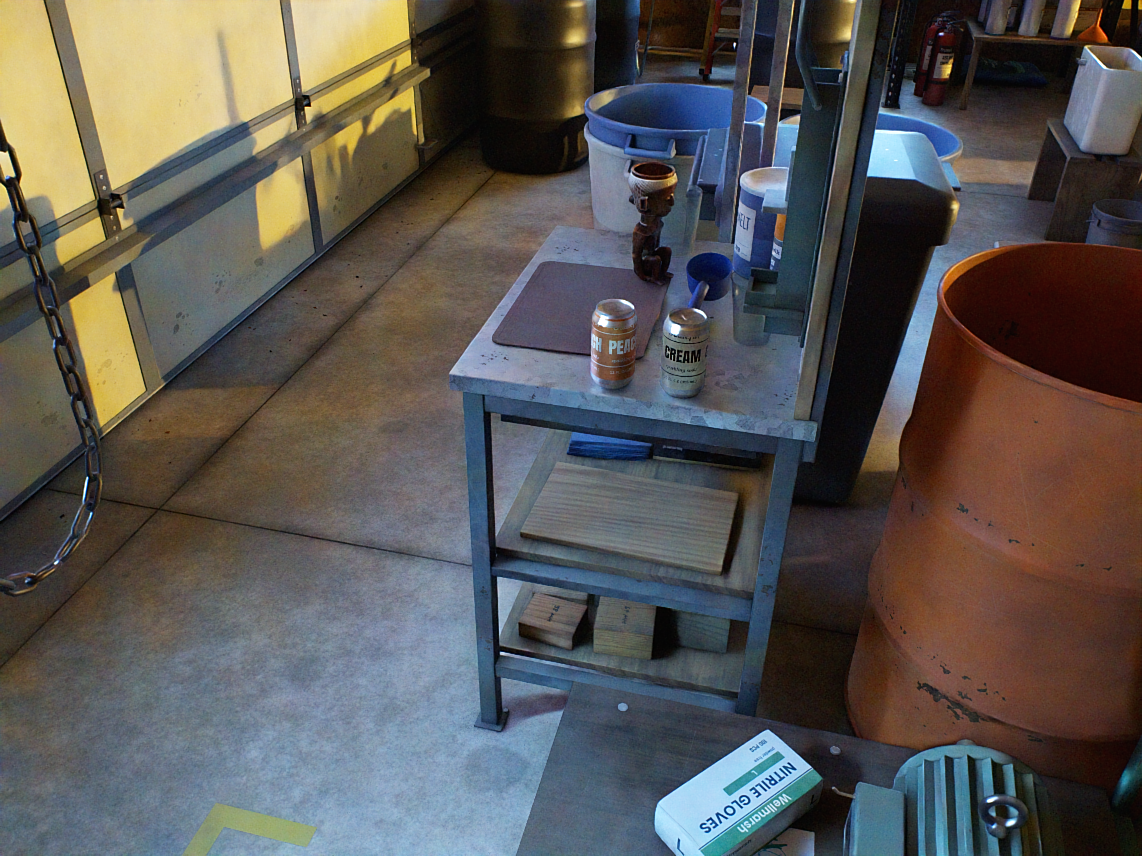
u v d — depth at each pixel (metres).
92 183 2.538
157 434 2.762
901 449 1.655
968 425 1.432
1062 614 1.433
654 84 3.157
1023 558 1.418
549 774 1.558
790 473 1.427
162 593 2.211
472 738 1.880
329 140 3.758
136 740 1.866
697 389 1.404
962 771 1.298
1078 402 1.279
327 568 2.290
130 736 1.874
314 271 3.728
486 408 1.504
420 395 2.961
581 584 1.650
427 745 1.865
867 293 2.144
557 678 1.790
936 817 1.260
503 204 4.374
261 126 3.275
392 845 1.686
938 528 1.540
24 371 2.408
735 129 1.816
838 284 1.252
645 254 1.733
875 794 1.301
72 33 2.393
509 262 3.824
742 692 1.689
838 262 1.236
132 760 1.827
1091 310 1.739
